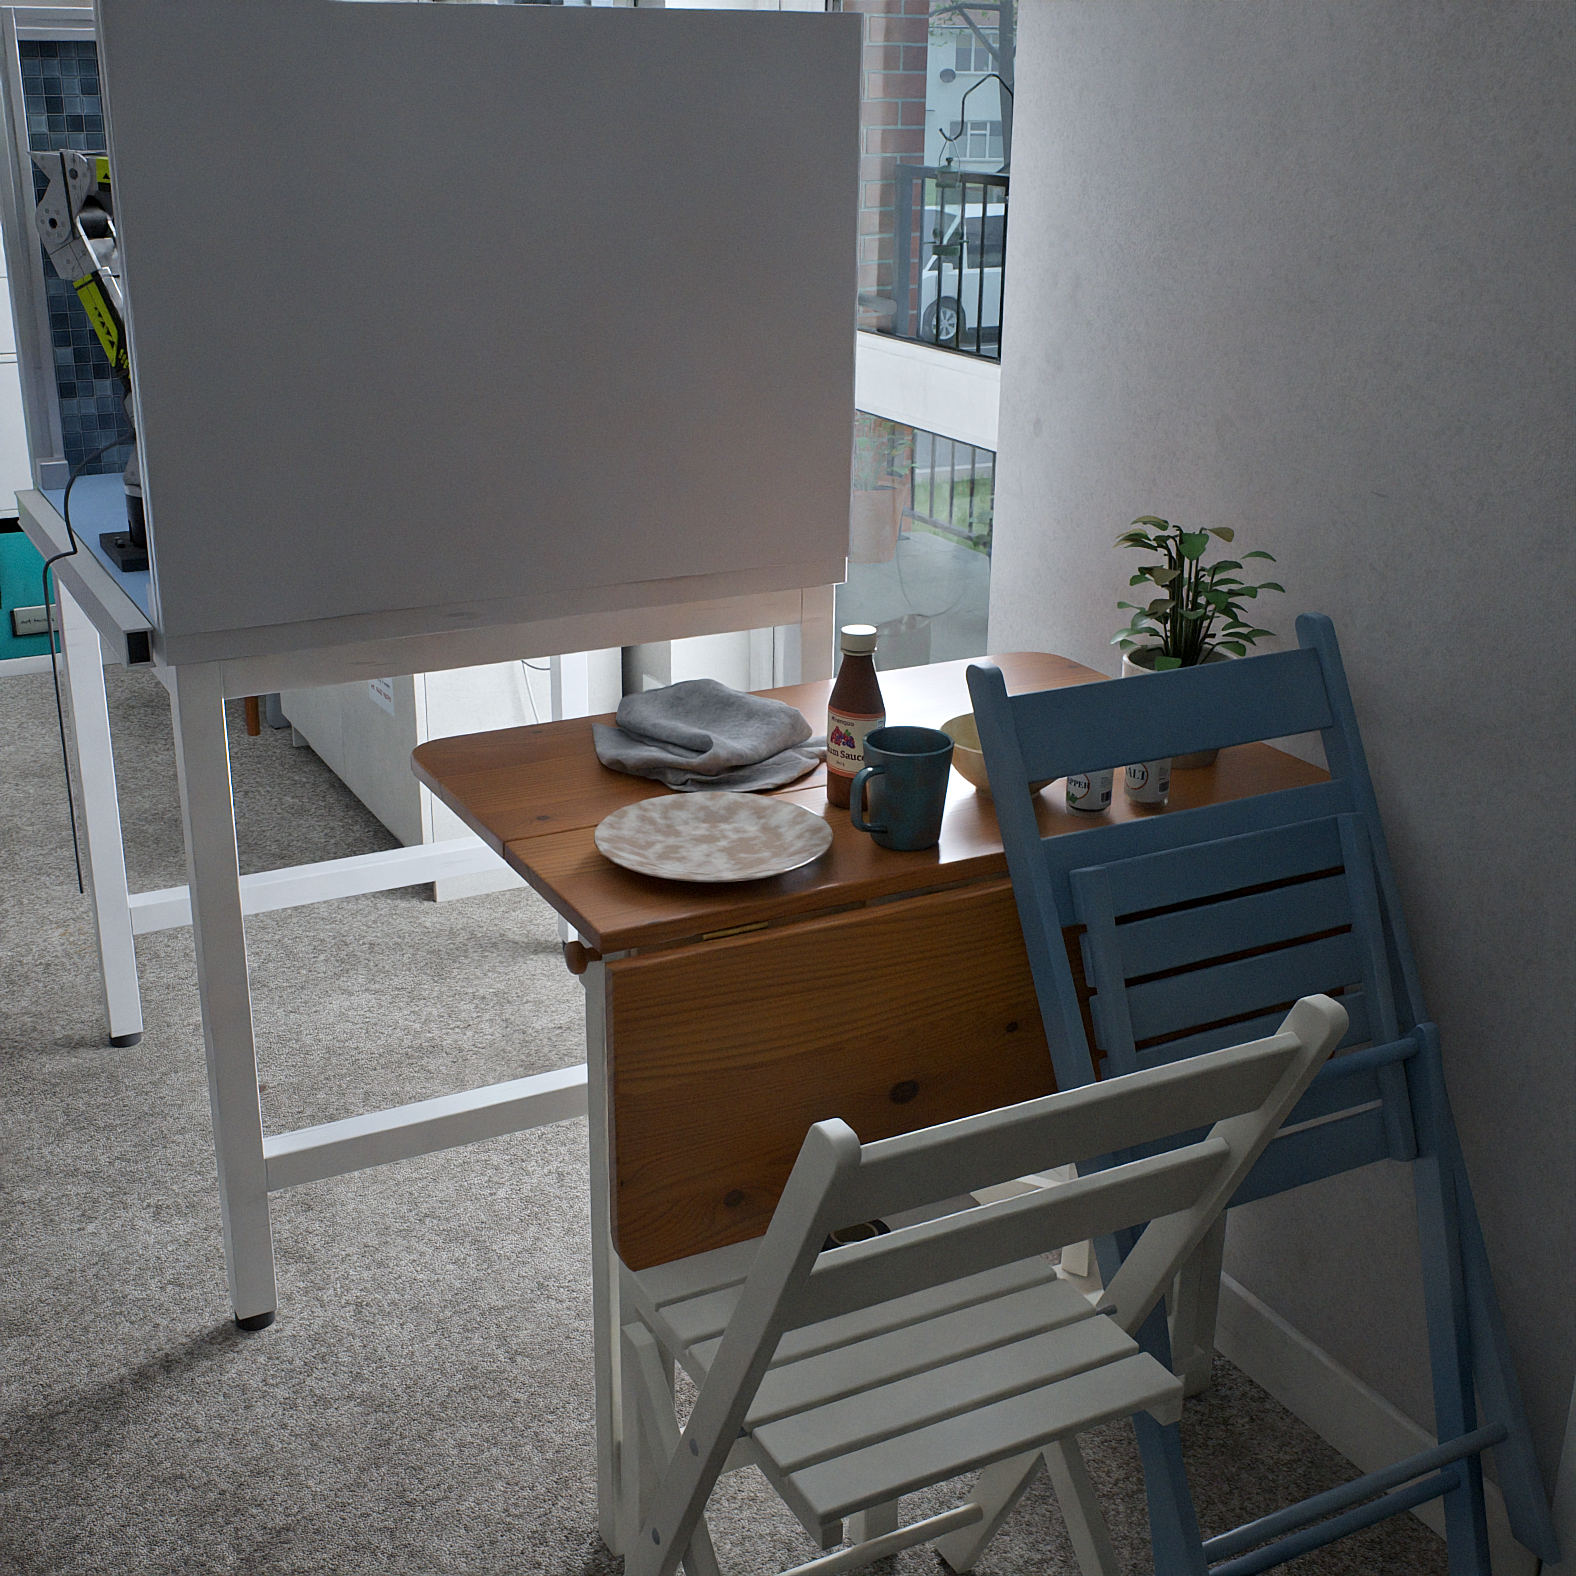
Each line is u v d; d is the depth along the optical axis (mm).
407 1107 2365
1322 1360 2139
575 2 3037
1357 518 1919
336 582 2066
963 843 1788
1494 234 1722
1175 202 2082
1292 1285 2187
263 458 1990
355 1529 2010
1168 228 2098
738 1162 1707
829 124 2166
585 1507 2044
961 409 2809
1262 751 2035
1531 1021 1824
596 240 2083
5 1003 3097
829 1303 1357
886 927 1704
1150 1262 1581
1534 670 1758
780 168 2155
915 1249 1351
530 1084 2421
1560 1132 1813
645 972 1601
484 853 3148
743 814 1817
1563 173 1650
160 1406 2187
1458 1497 1899
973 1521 1890
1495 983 1855
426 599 2118
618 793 1898
